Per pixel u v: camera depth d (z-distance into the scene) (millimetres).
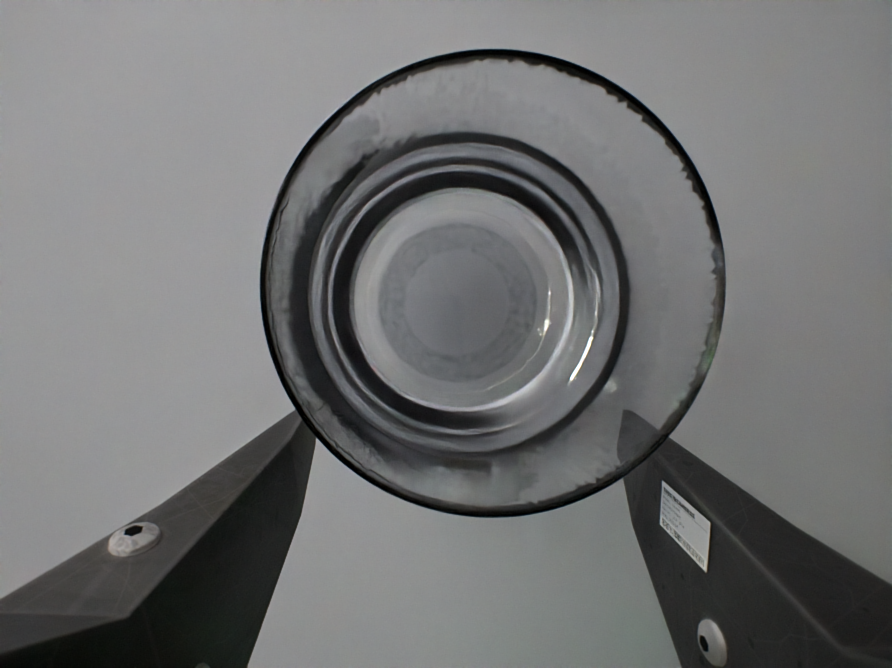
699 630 83
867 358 178
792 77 174
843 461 180
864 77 175
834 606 64
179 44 170
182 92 170
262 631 178
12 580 175
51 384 173
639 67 173
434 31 171
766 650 70
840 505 180
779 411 179
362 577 178
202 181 171
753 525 78
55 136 170
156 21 169
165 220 172
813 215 176
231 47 170
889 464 180
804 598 65
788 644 66
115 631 59
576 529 179
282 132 171
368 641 178
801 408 179
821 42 174
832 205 176
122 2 169
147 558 70
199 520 77
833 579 68
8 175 170
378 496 177
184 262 172
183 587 71
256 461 92
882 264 177
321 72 171
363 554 177
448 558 178
